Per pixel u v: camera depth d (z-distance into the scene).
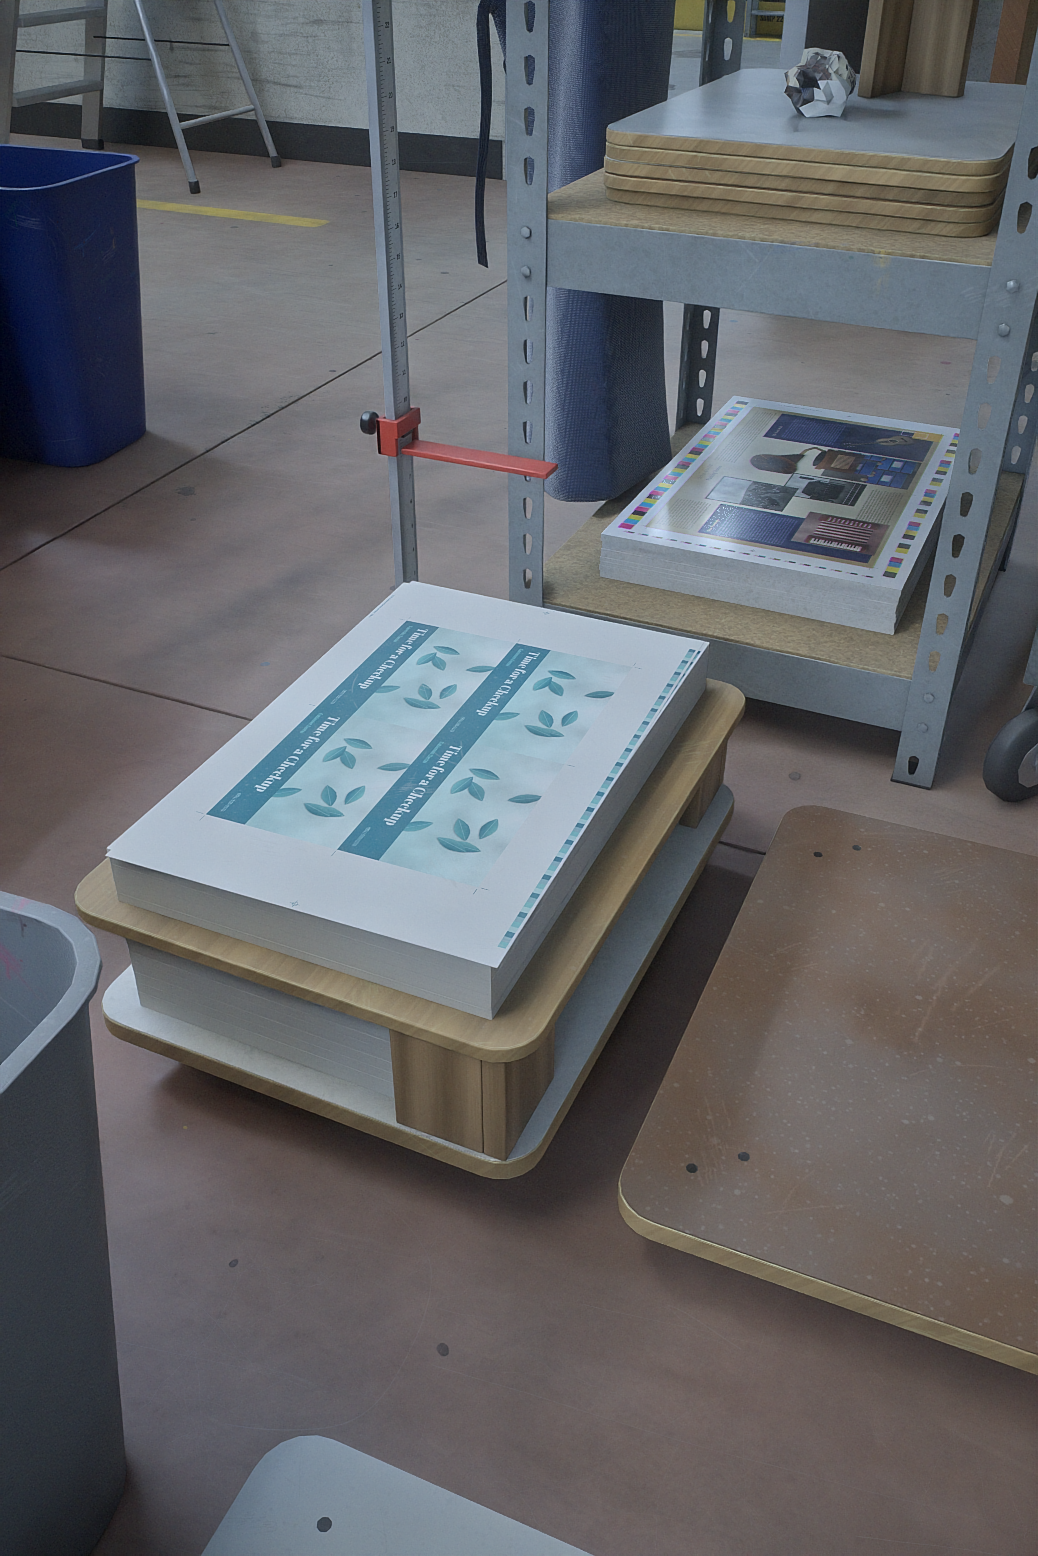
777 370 2.404
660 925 1.047
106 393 1.987
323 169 3.883
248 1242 0.895
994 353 1.091
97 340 1.933
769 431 1.672
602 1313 0.853
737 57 1.579
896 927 1.047
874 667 1.290
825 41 2.669
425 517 1.865
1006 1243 0.809
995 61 2.357
